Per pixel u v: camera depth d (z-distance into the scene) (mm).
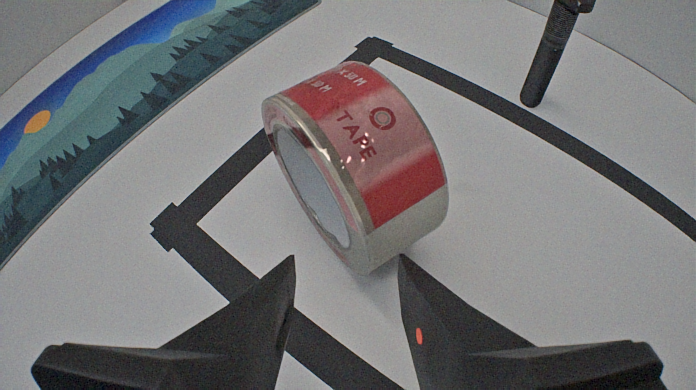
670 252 224
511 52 357
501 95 322
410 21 394
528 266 233
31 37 404
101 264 255
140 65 386
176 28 423
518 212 256
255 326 84
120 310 234
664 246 227
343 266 244
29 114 366
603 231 241
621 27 334
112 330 226
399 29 385
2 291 244
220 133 316
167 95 350
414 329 101
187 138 317
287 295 109
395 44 370
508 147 288
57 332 225
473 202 263
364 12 409
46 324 228
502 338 71
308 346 217
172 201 281
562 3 220
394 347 213
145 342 222
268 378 93
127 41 422
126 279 247
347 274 241
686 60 291
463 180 274
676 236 230
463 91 326
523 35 375
